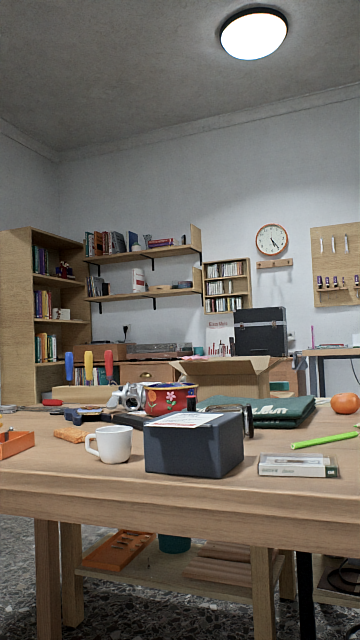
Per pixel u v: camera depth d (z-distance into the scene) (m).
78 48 2.862
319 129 3.534
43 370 4.039
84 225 4.313
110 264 4.197
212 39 2.830
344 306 3.434
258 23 2.607
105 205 4.232
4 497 0.811
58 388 1.686
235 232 3.763
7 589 1.906
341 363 3.432
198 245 3.790
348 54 3.038
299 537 0.621
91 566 1.638
